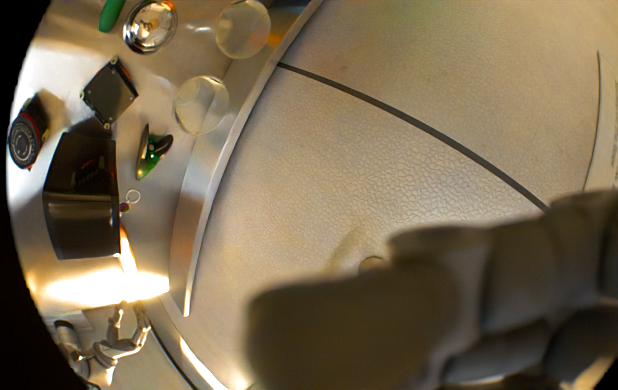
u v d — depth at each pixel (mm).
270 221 259
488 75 168
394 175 203
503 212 156
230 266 289
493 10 160
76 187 68
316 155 239
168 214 309
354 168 220
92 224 82
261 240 263
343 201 222
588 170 108
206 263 320
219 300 303
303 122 250
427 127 193
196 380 514
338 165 227
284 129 261
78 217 65
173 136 258
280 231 251
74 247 57
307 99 251
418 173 194
